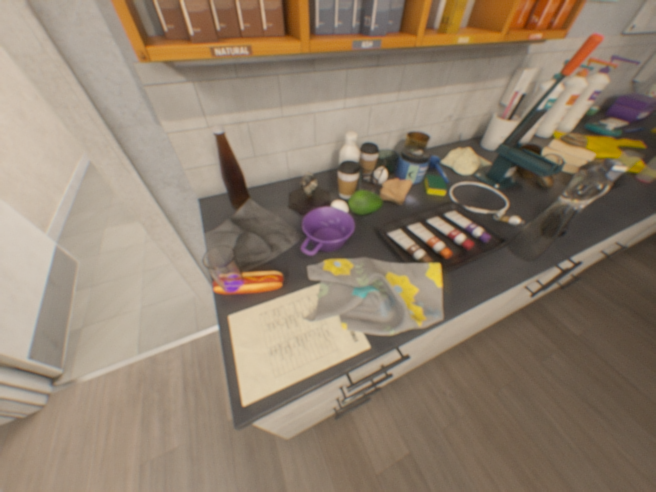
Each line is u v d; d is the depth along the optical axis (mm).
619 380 1258
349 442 1060
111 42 451
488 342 1376
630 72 1251
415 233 638
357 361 427
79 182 2305
